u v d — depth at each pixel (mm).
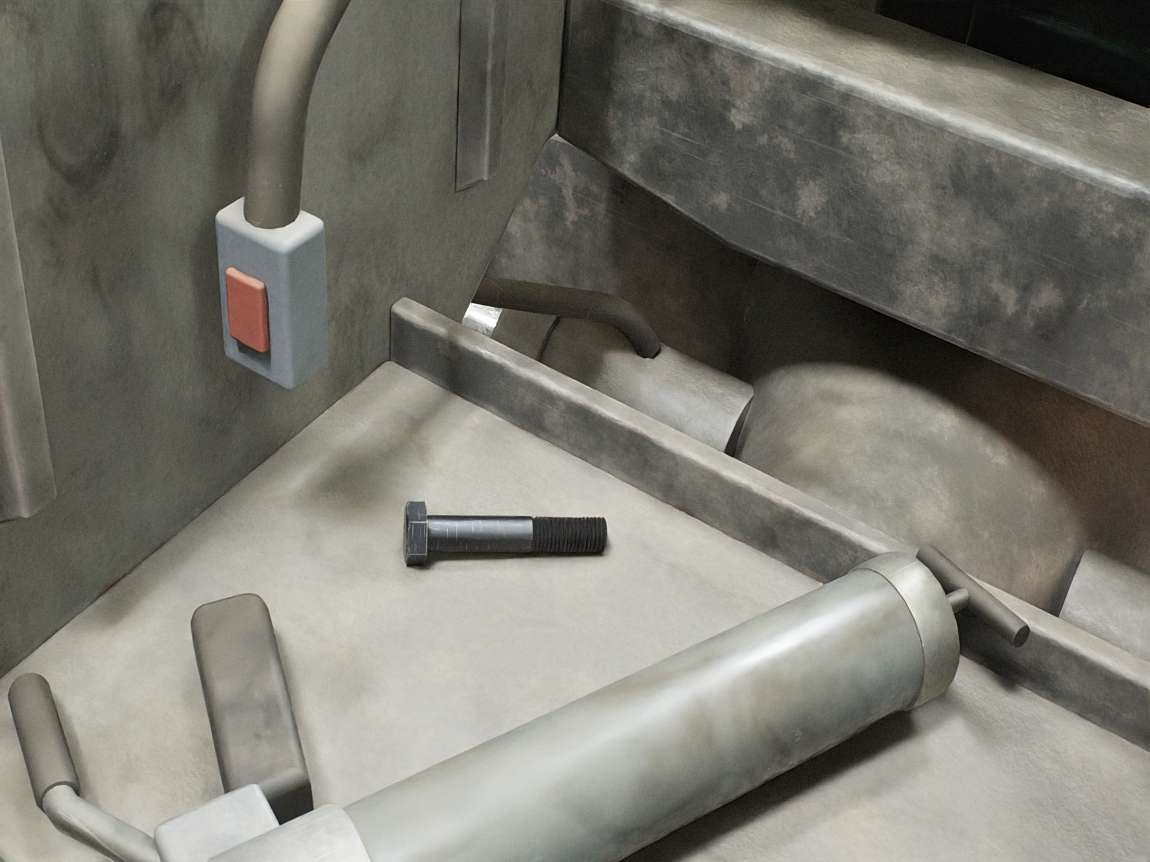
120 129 563
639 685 553
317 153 682
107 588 652
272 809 534
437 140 772
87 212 562
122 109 560
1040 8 1168
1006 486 848
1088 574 871
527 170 875
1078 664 644
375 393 776
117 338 602
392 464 734
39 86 520
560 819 514
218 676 577
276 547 680
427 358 785
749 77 797
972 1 1320
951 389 863
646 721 539
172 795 571
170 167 595
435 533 673
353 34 675
